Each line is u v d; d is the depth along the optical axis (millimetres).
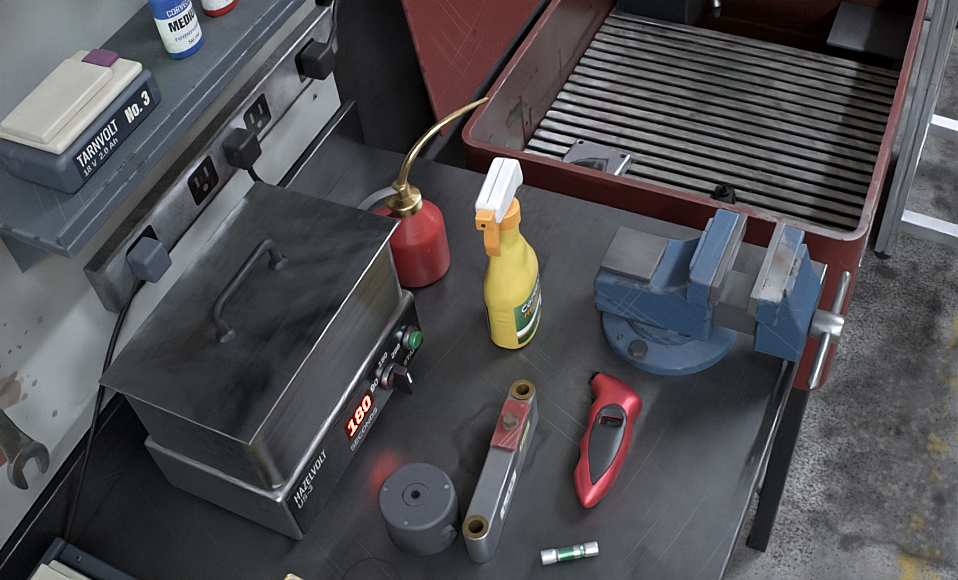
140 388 884
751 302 969
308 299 931
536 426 1056
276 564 982
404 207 1119
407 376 1035
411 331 1062
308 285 942
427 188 1295
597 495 970
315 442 956
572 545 967
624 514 982
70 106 721
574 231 1224
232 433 845
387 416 1081
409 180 1307
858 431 2025
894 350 2141
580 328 1131
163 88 807
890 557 1844
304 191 1252
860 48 1677
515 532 981
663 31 1749
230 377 883
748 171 1514
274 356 893
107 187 721
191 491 1015
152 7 791
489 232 976
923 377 2090
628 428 1010
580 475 980
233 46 811
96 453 1014
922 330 2166
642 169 1537
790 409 1523
